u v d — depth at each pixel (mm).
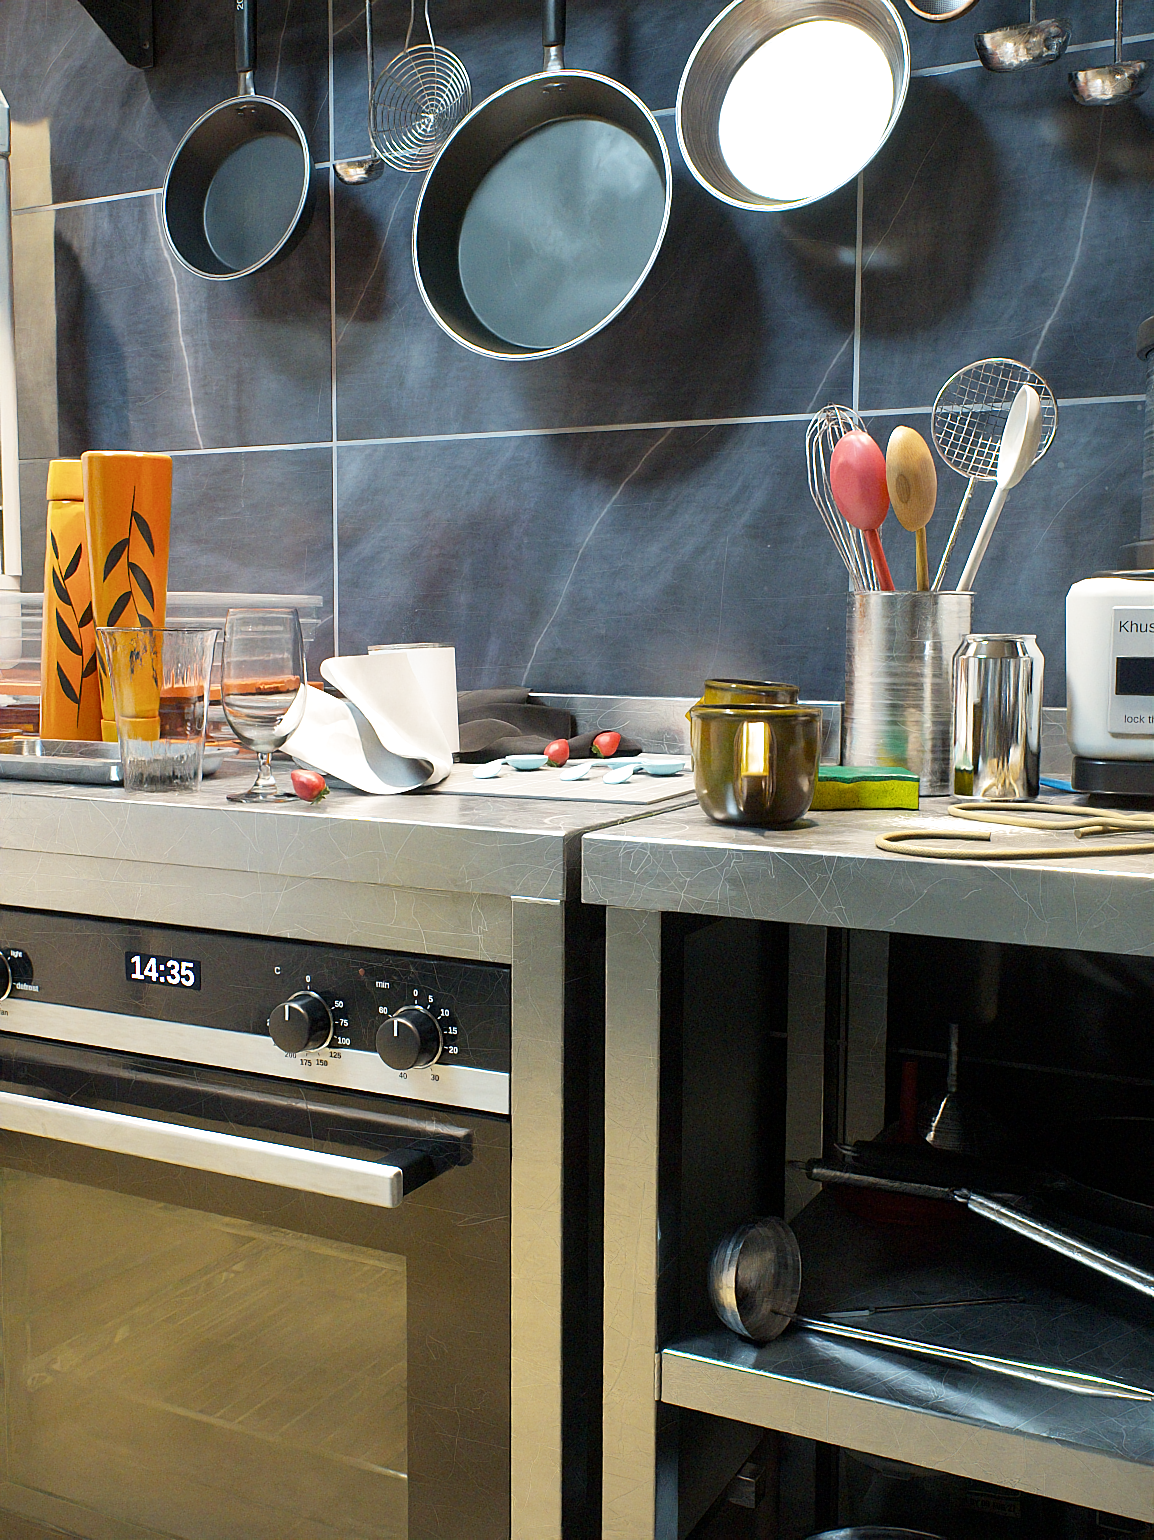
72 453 1945
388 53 1695
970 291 1437
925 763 1221
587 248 1523
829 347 1501
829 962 1514
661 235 1435
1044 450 1288
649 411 1591
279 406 1797
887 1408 950
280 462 1803
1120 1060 1432
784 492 1533
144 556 1452
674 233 1563
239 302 1811
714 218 1543
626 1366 1028
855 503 1203
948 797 1222
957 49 1425
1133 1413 937
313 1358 1567
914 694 1216
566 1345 1043
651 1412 1022
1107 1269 1019
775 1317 1053
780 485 1535
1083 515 1409
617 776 1288
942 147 1438
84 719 1516
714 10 1526
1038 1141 1247
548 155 1551
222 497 1845
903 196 1458
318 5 1730
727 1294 1008
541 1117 1030
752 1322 1051
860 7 1383
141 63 1841
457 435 1695
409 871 1059
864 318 1484
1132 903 848
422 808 1130
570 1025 1026
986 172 1423
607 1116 1019
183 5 1813
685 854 966
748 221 1528
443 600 1719
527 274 1551
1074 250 1394
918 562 1208
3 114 1782
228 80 1793
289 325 1782
